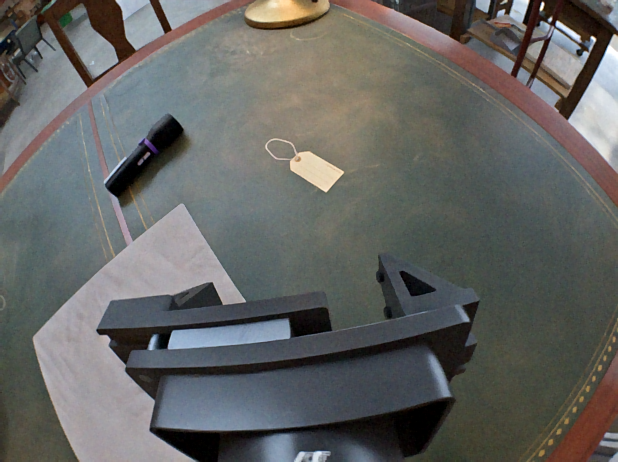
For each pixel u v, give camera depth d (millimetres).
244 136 347
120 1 2427
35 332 269
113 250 304
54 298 287
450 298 110
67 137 424
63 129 441
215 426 62
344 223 284
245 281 271
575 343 198
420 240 268
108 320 94
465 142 308
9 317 283
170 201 321
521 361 205
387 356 73
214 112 374
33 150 440
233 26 486
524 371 201
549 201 264
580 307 211
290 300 92
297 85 376
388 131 325
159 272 284
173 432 73
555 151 290
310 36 432
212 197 315
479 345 220
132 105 419
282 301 92
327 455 56
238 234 292
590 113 1244
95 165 372
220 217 303
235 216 301
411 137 318
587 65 704
